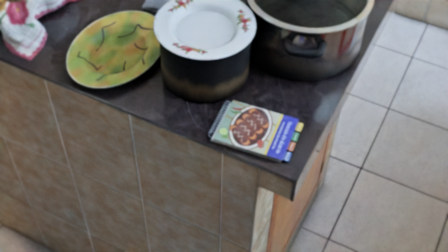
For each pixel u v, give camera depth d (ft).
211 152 3.814
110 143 4.315
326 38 3.824
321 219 6.729
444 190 7.002
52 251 6.421
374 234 6.622
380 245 6.539
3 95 4.558
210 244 4.670
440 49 8.489
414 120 7.660
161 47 3.837
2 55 4.214
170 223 4.736
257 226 4.329
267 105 3.969
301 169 3.651
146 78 4.101
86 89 4.027
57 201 5.459
